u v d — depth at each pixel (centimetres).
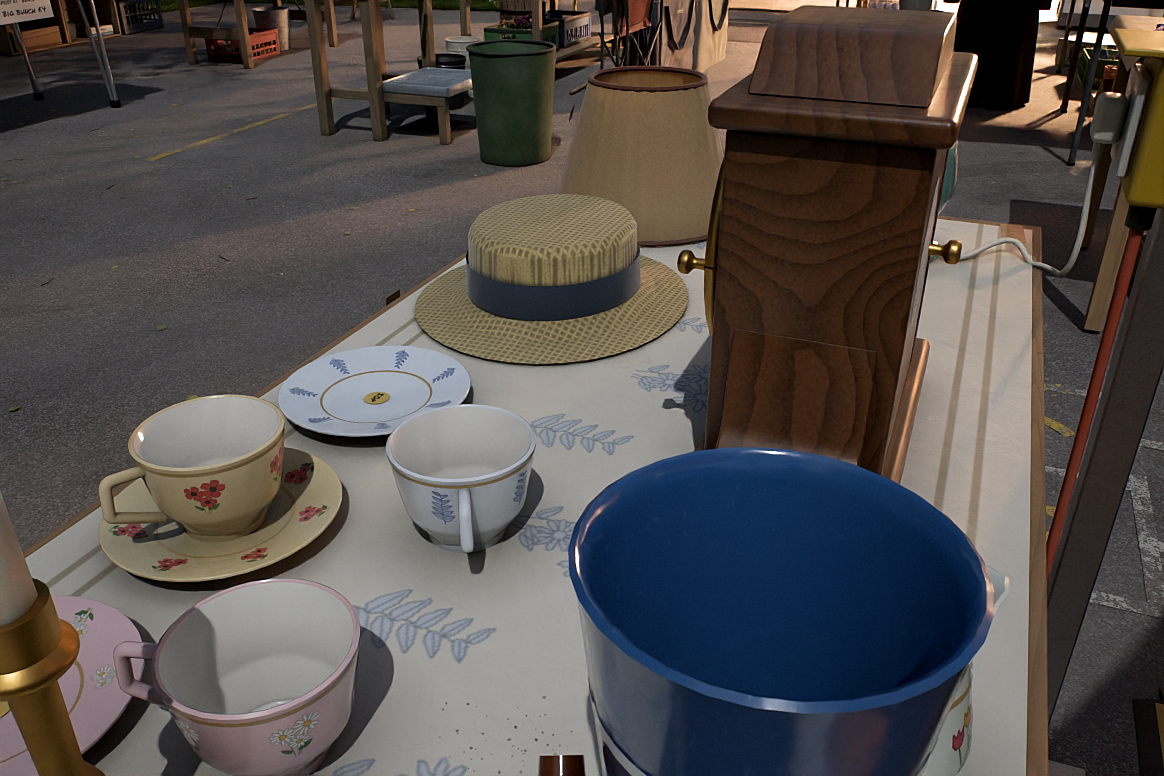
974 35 498.0
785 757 22.0
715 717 21.8
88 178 395.1
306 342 255.6
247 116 494.2
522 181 387.4
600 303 82.6
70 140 452.5
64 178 395.4
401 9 880.5
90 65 633.0
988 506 60.5
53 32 696.2
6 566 28.7
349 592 53.5
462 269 95.7
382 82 438.5
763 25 780.6
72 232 335.3
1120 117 83.7
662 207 101.4
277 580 44.7
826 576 30.8
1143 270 88.4
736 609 32.2
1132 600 163.7
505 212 87.7
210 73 602.6
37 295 285.0
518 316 81.7
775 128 47.5
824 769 22.3
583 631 25.7
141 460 52.6
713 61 615.8
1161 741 135.7
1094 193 307.0
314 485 60.6
